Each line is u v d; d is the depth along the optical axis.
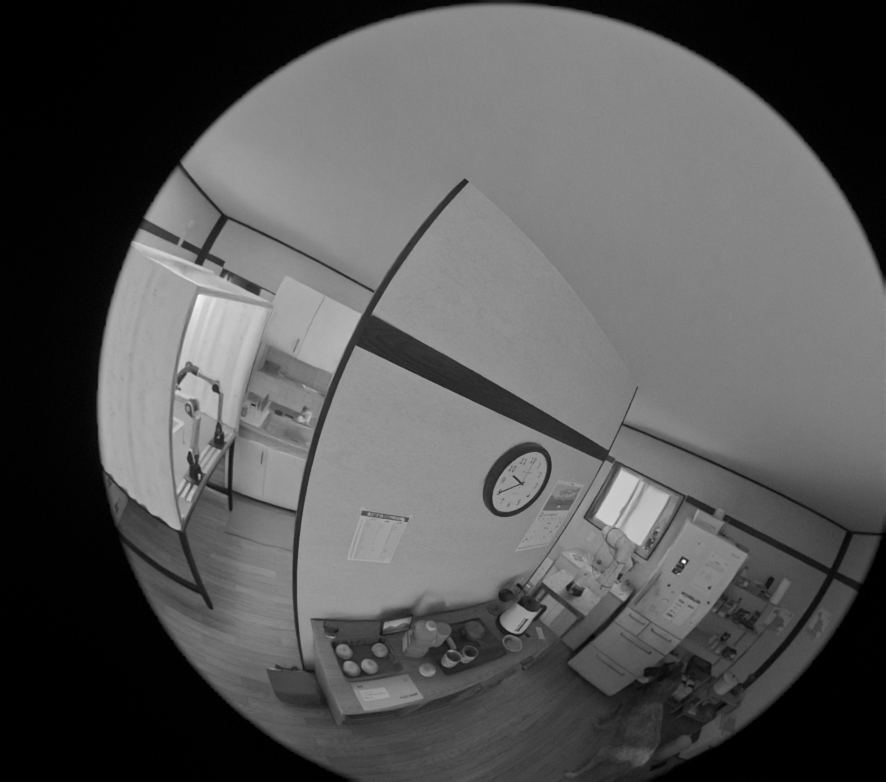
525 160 0.314
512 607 0.953
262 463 1.410
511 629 0.881
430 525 0.692
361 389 0.467
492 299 0.587
